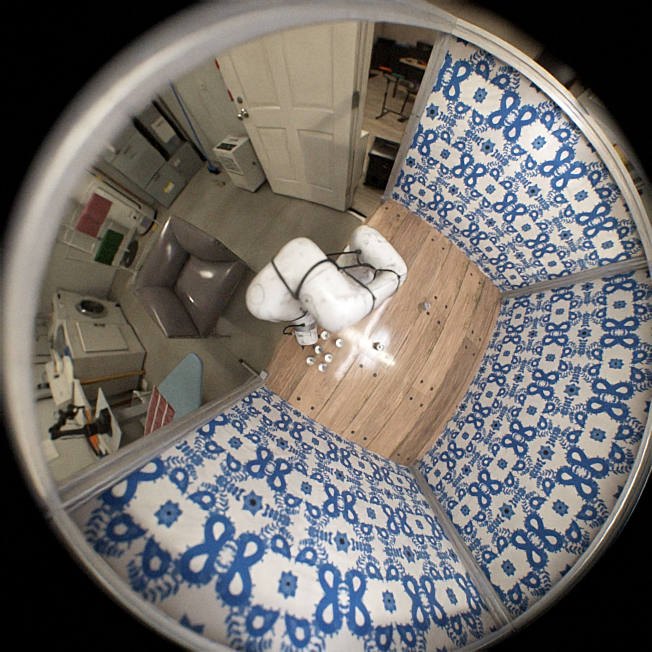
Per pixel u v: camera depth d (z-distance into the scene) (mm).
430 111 221
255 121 635
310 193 1345
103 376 846
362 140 908
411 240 637
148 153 762
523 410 313
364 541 194
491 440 364
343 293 230
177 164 1184
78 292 915
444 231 614
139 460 102
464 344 620
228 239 1467
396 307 625
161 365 1413
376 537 210
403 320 624
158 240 735
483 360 605
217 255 857
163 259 796
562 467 128
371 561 151
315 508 238
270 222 1472
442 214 542
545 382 280
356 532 211
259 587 68
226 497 165
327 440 523
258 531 142
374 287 263
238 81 345
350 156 850
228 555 88
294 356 618
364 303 243
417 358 618
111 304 1288
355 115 547
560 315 292
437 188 451
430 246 636
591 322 179
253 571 84
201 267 958
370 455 566
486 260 561
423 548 195
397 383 615
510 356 464
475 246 551
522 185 225
